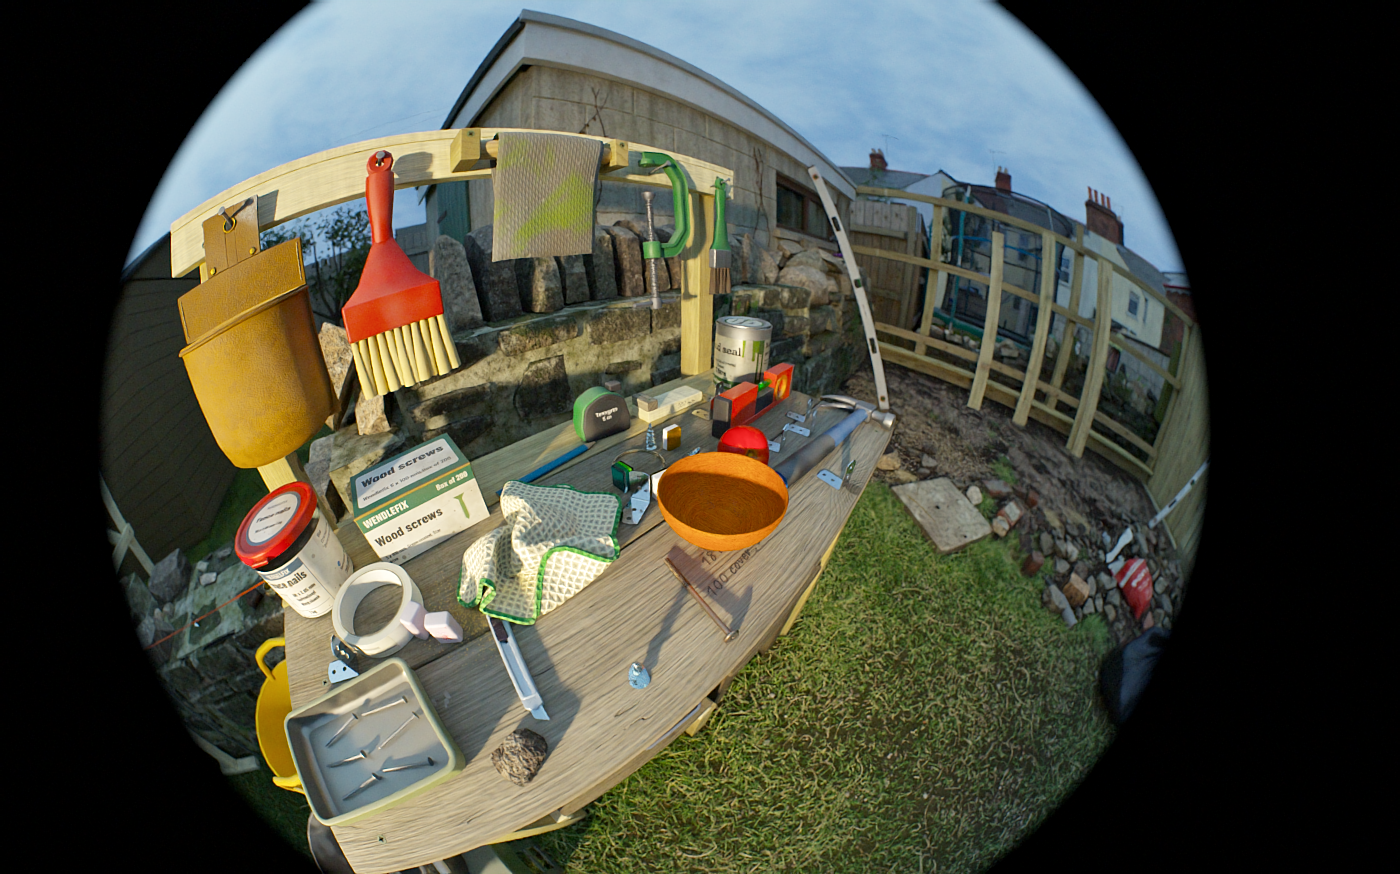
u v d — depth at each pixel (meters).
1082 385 1.444
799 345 1.331
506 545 0.277
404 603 0.211
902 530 1.095
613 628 0.236
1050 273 1.282
